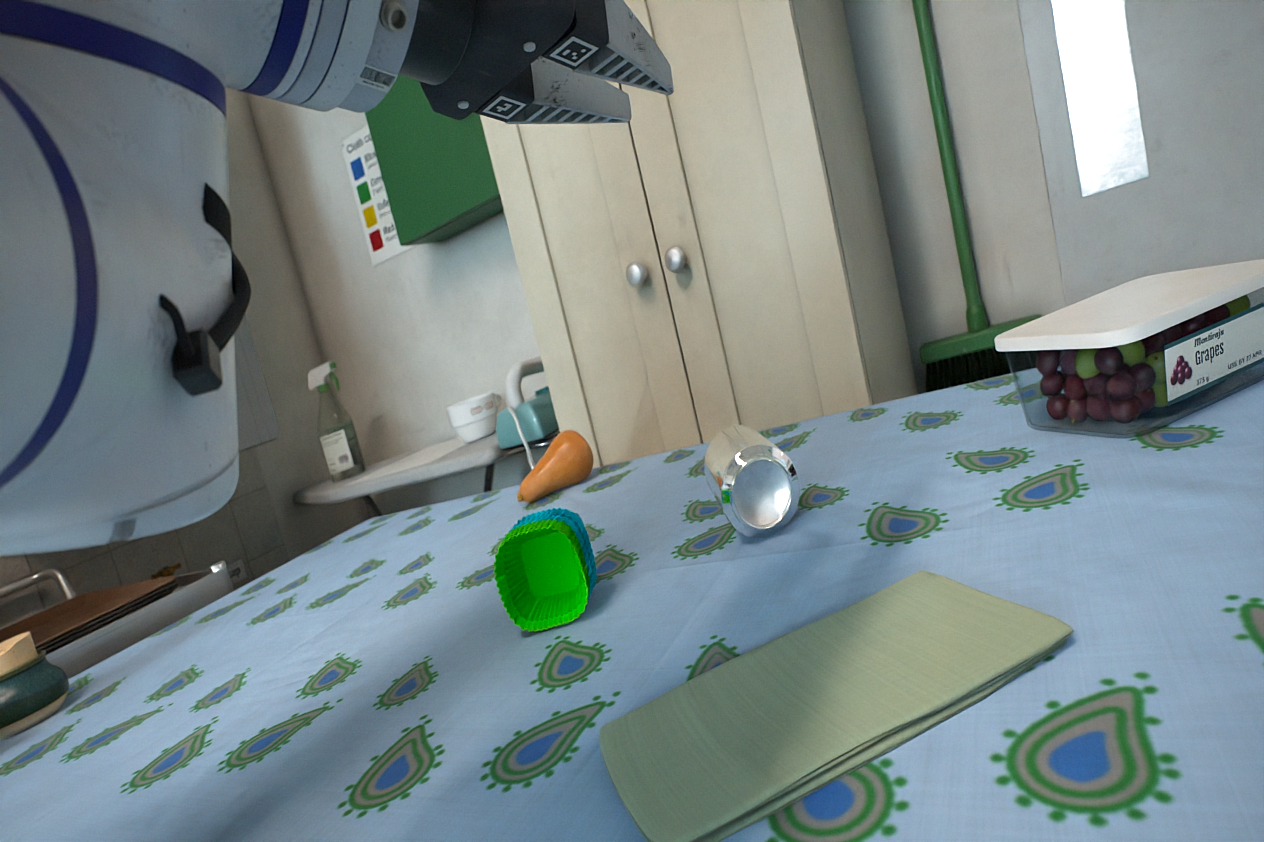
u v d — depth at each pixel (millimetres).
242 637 827
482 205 1641
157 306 197
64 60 189
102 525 203
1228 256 1051
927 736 296
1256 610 301
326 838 371
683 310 1122
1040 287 1263
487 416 1691
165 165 211
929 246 1335
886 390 1128
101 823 478
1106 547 388
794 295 1041
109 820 479
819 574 478
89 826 480
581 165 1160
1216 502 394
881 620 381
